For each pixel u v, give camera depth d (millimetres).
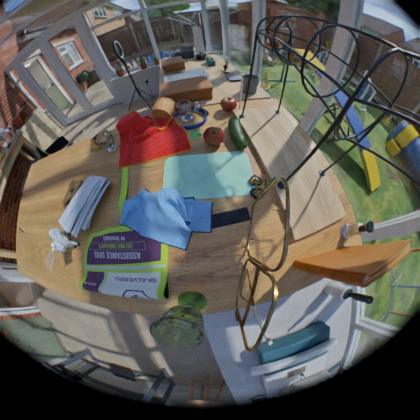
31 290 660
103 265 312
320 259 217
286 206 154
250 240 327
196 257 320
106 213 406
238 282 272
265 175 413
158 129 555
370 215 898
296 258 278
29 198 479
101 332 538
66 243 301
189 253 327
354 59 1916
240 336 213
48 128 1906
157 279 288
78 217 353
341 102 1159
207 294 262
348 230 264
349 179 1171
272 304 95
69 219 321
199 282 283
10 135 1173
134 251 336
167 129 556
